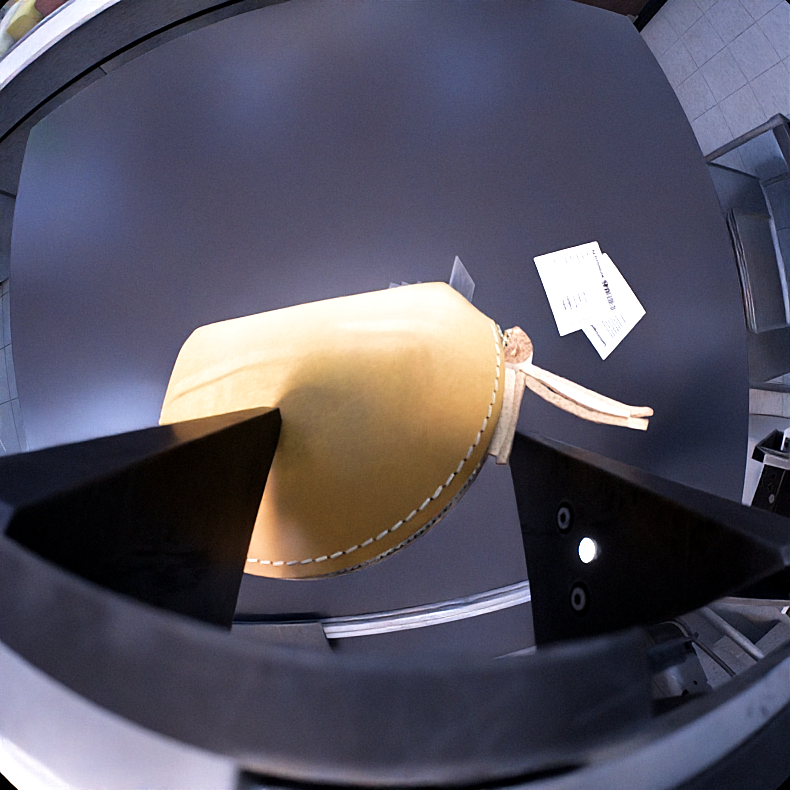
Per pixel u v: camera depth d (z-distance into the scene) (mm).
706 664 617
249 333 143
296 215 333
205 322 340
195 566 55
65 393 339
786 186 585
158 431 57
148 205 322
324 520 99
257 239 334
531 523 94
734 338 366
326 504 101
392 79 318
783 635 598
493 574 381
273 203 331
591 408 108
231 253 334
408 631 386
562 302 351
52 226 313
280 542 100
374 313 130
